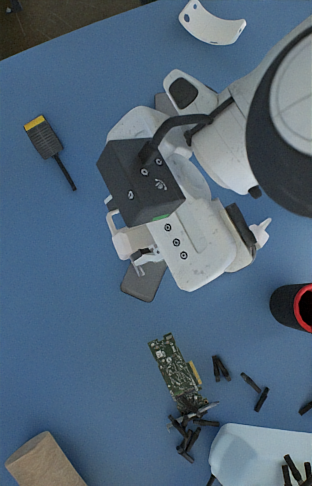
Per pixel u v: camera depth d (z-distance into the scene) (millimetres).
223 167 253
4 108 712
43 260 659
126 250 355
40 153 637
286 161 129
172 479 594
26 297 648
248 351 631
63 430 609
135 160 244
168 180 253
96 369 627
